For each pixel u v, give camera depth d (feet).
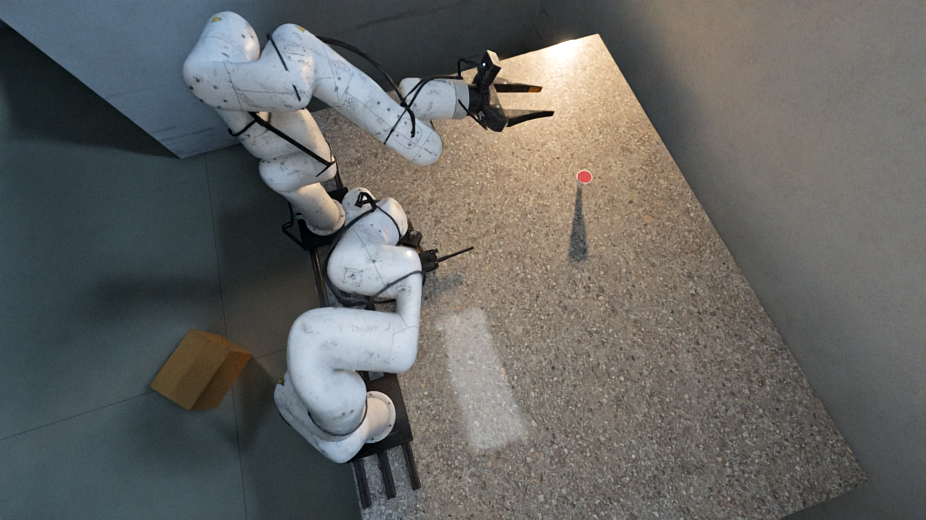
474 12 6.526
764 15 3.164
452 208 3.820
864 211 2.894
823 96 2.926
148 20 5.133
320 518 5.475
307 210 3.231
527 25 7.129
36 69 8.356
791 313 3.745
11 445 5.895
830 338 3.445
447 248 3.680
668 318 3.412
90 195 7.303
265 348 6.281
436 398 3.235
